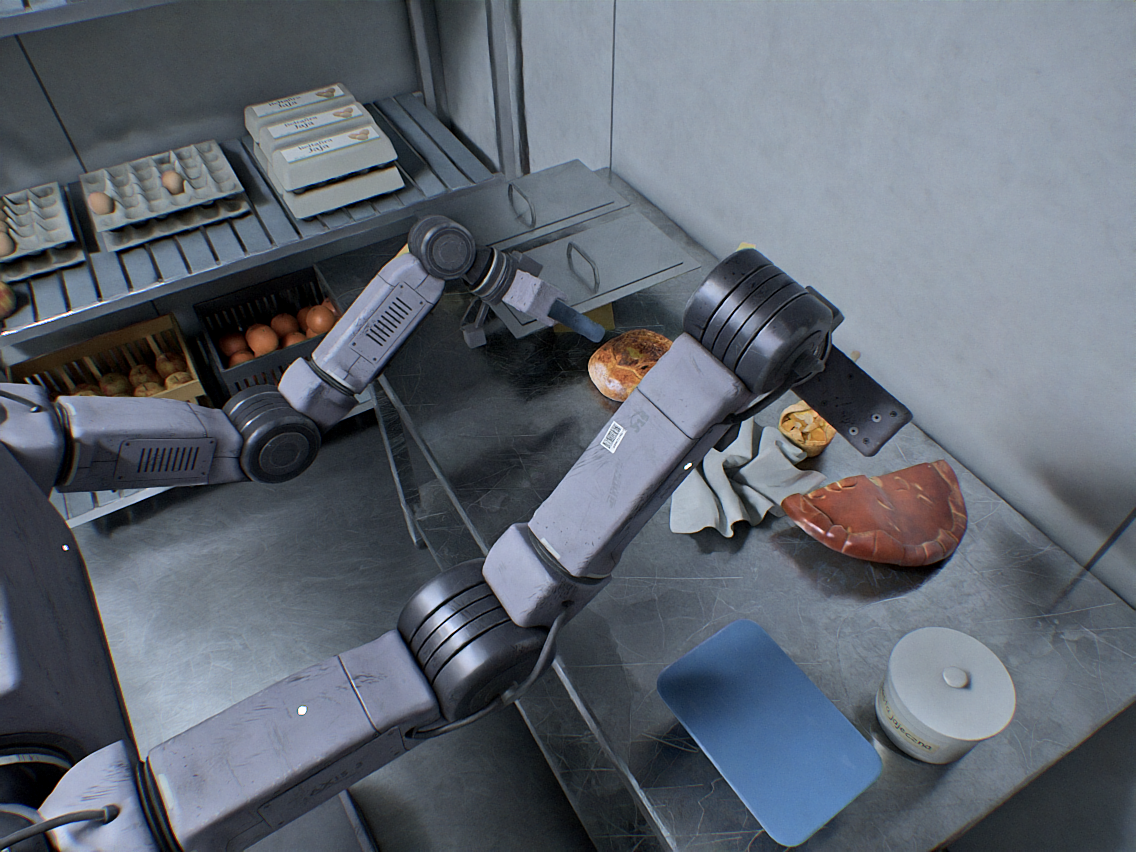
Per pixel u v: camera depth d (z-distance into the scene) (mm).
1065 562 959
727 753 736
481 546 1021
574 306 1184
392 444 1692
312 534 2034
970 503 1019
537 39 1646
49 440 761
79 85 1766
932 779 797
